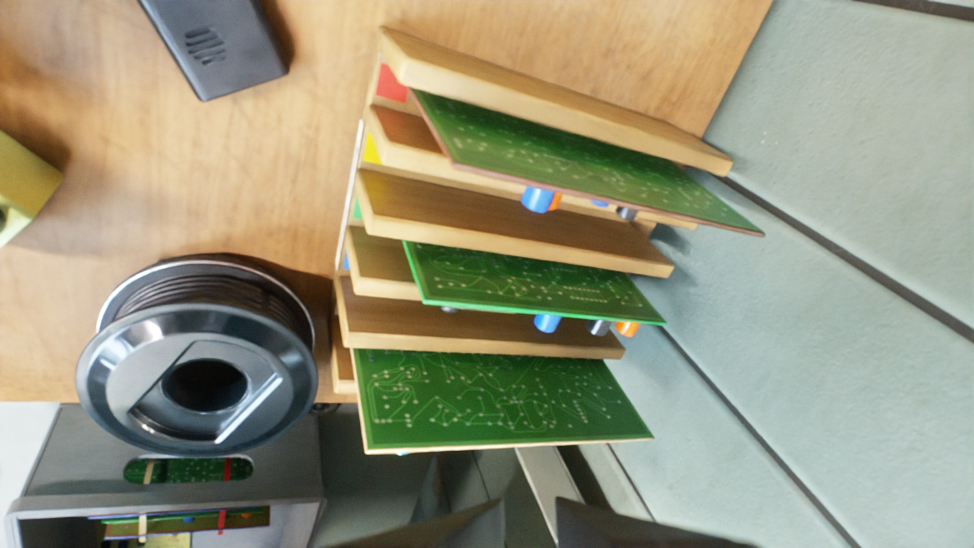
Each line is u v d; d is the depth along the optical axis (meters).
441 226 0.198
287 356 0.221
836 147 0.244
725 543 0.092
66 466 0.377
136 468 0.416
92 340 0.191
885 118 0.225
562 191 0.157
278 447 0.459
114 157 0.195
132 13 0.172
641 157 0.231
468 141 0.159
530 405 0.238
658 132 0.216
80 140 0.189
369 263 0.211
